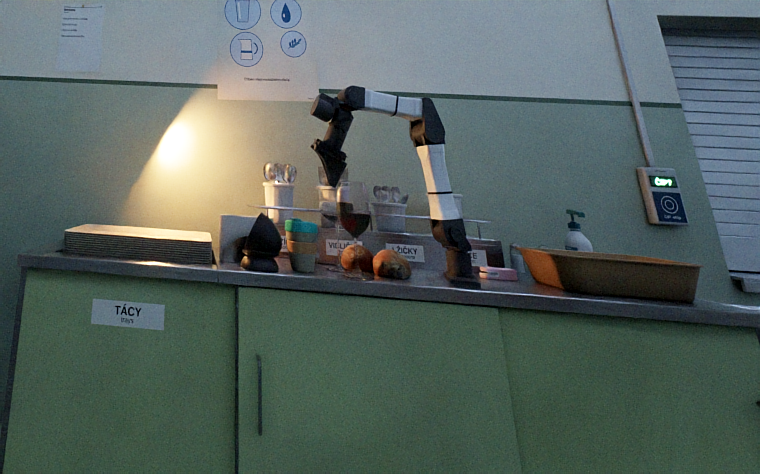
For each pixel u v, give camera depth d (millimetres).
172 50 1997
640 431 1076
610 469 1060
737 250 1745
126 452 1147
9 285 1774
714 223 1636
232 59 1960
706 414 1075
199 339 1206
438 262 1499
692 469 1048
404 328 1159
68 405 1187
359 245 1414
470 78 1856
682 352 1113
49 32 2070
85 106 1956
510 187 1727
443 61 1885
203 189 1817
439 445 1084
